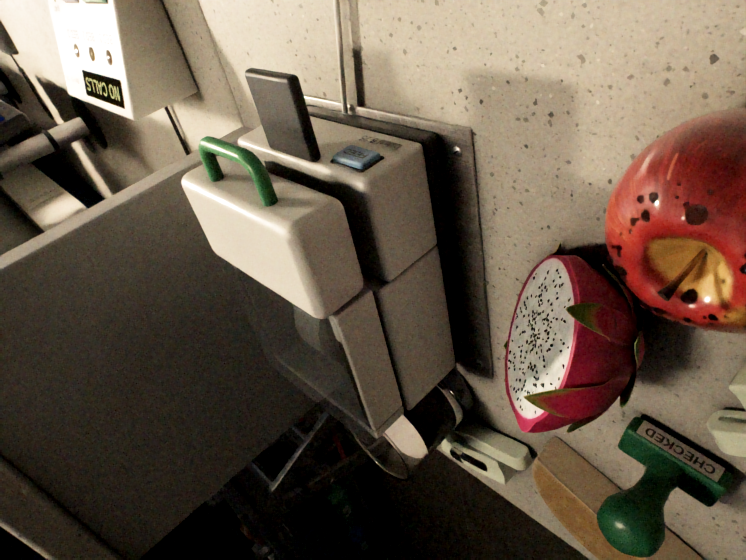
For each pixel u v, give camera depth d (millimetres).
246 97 465
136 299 462
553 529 516
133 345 476
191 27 465
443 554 3843
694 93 203
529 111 262
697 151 162
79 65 562
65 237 404
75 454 475
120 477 517
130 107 491
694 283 180
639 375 311
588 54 224
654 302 188
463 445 501
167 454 547
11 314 397
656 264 183
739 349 253
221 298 524
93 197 1298
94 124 904
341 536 4231
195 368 533
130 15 462
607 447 375
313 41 353
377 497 4318
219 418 579
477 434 484
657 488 298
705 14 186
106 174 1095
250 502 2913
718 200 155
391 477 3654
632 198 179
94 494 504
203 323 520
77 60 562
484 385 452
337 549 6614
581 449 400
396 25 293
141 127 737
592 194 263
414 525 3967
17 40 986
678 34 196
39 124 1350
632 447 325
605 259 280
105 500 515
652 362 298
